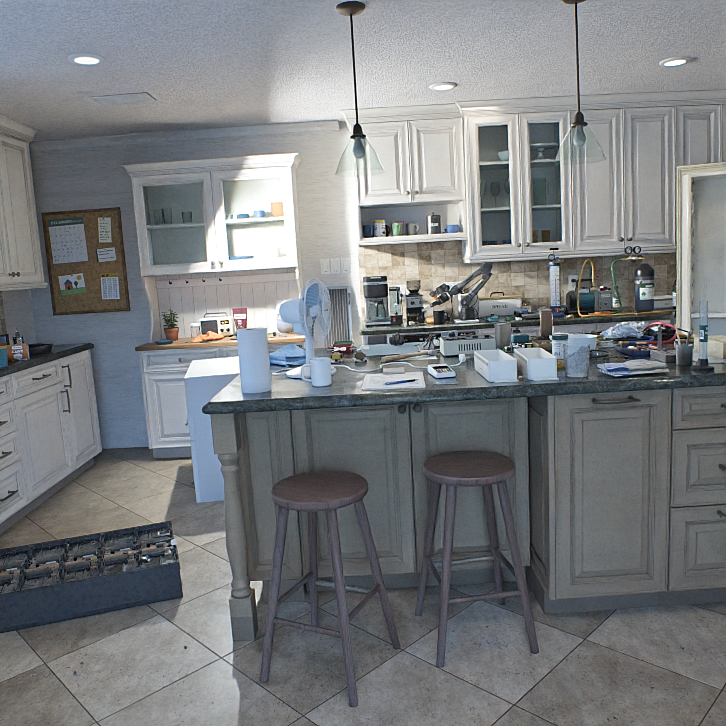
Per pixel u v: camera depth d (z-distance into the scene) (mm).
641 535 2328
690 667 2067
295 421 2550
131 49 3036
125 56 3128
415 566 2628
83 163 4932
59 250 5018
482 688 2044
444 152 4619
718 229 4148
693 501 2307
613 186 4603
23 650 2386
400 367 2606
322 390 2350
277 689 2098
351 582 2722
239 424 2350
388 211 4953
